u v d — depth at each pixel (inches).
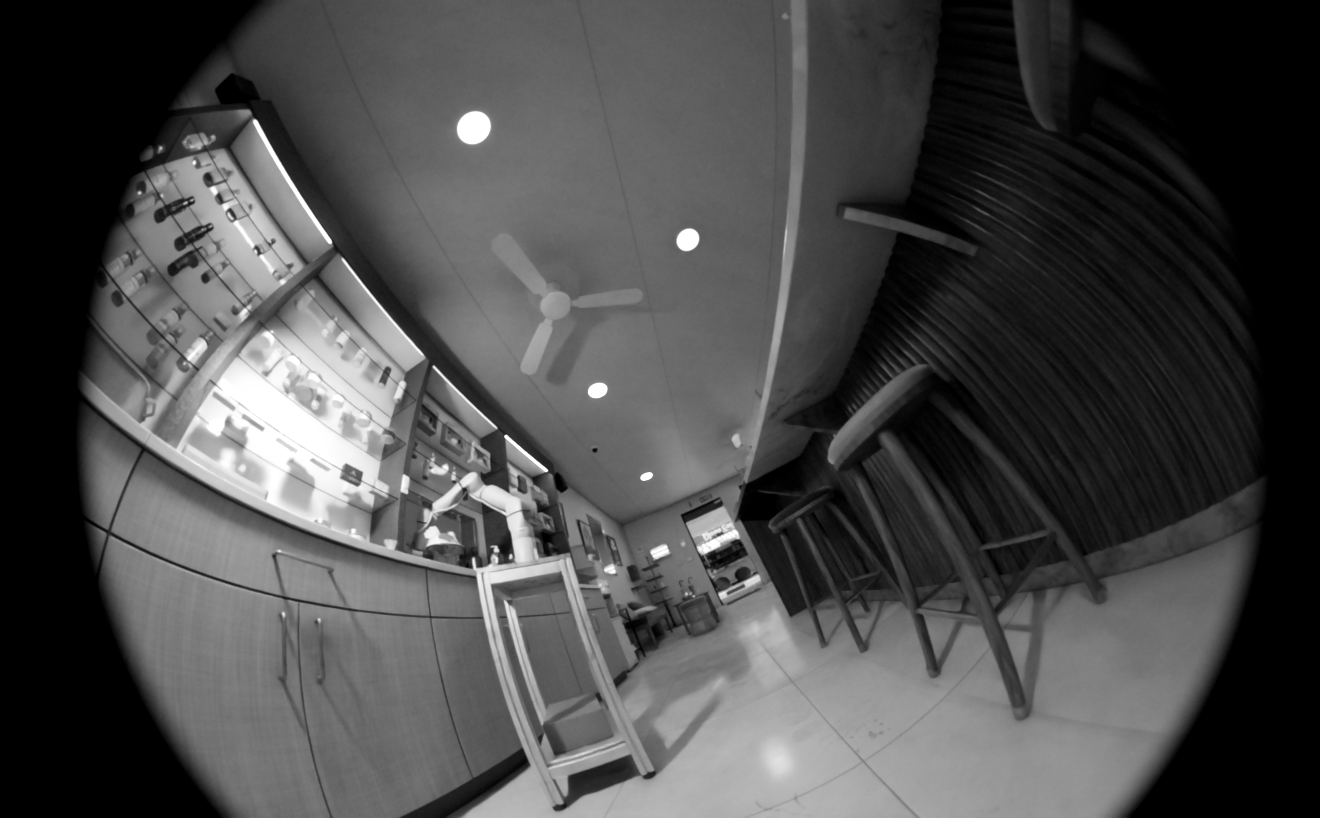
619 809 11.21
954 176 9.40
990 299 11.85
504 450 79.13
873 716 13.38
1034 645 6.61
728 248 80.58
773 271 93.99
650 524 246.45
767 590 158.24
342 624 11.67
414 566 25.22
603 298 68.71
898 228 13.00
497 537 63.92
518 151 38.33
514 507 39.23
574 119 37.20
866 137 9.75
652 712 35.83
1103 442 5.36
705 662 59.45
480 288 59.96
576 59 25.66
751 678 37.16
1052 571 9.10
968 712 6.90
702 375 127.87
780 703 24.46
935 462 23.17
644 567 226.35
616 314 86.33
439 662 20.35
